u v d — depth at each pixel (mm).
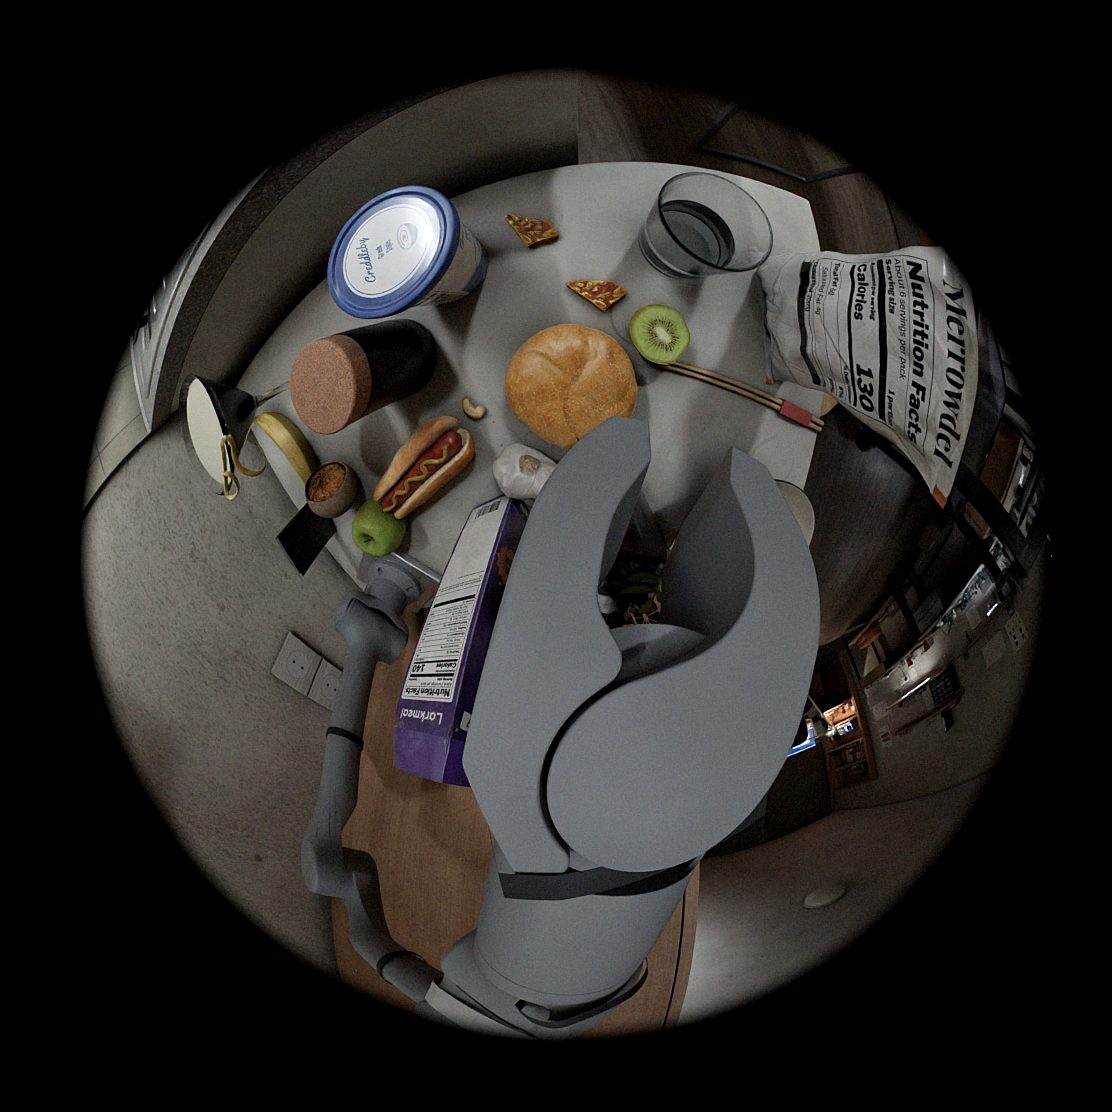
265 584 280
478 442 282
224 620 189
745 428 249
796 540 59
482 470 306
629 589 179
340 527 371
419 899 147
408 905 133
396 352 156
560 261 153
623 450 73
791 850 1213
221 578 194
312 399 126
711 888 1120
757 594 50
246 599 238
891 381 63
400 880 168
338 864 80
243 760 135
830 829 1150
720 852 1976
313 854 70
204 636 146
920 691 925
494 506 312
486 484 319
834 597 1670
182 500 118
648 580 178
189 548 136
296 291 120
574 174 82
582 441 76
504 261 152
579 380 193
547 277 165
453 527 367
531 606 50
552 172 80
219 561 192
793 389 205
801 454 257
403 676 457
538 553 55
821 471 966
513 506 304
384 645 347
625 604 191
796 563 55
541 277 165
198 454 88
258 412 211
